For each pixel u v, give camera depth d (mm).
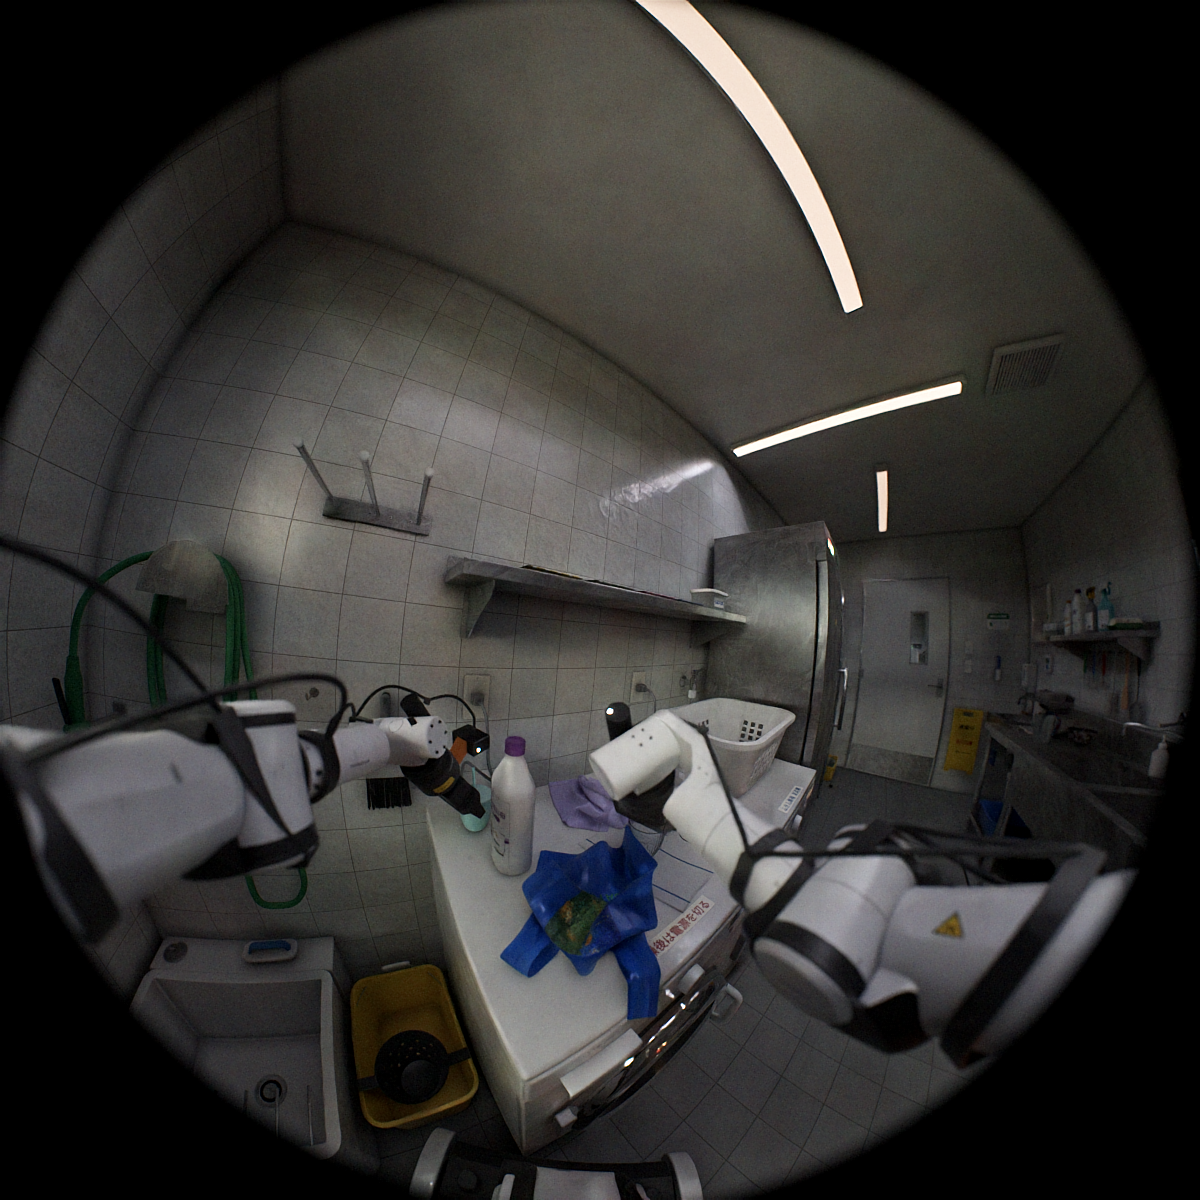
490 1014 150
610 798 649
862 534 2163
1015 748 514
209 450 301
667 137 206
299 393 412
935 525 1549
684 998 242
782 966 80
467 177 302
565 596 711
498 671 736
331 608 498
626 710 351
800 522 2267
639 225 451
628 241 505
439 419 630
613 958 245
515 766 436
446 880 350
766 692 1054
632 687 1028
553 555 842
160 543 249
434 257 527
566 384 872
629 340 893
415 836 565
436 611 643
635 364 1015
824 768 1715
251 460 368
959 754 1226
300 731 198
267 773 122
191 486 285
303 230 279
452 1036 293
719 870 175
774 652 1054
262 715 134
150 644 218
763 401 1066
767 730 947
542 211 422
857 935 70
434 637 639
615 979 211
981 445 672
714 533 1430
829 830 1282
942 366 488
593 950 229
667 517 1178
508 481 755
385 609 571
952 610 1510
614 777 276
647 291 671
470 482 690
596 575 939
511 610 762
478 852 437
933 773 1389
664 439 1195
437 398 621
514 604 767
